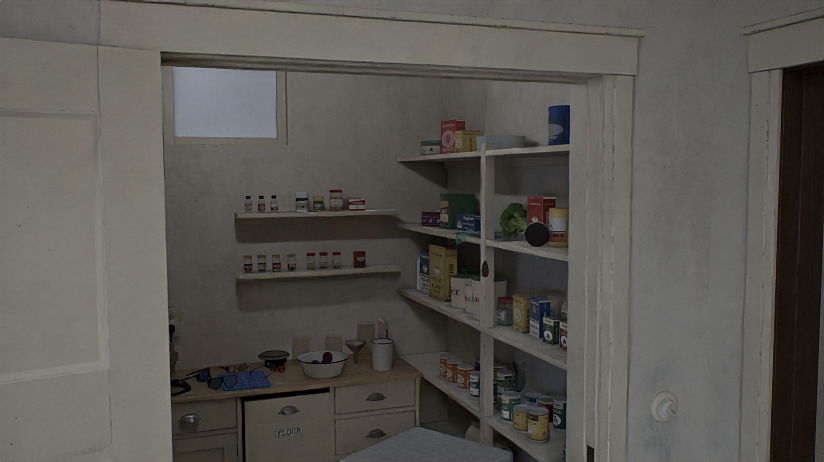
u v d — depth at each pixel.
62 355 1.268
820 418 2.046
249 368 3.646
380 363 3.575
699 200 1.851
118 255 1.298
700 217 1.856
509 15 1.637
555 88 2.964
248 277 3.564
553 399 2.834
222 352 3.704
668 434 1.869
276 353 3.691
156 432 1.354
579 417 1.845
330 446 3.409
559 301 2.838
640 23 1.755
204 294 3.654
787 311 1.688
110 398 1.305
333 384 3.391
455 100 3.919
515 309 2.913
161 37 1.375
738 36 1.761
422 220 3.780
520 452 3.342
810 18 1.536
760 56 1.676
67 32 1.338
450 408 4.114
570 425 1.898
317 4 1.459
